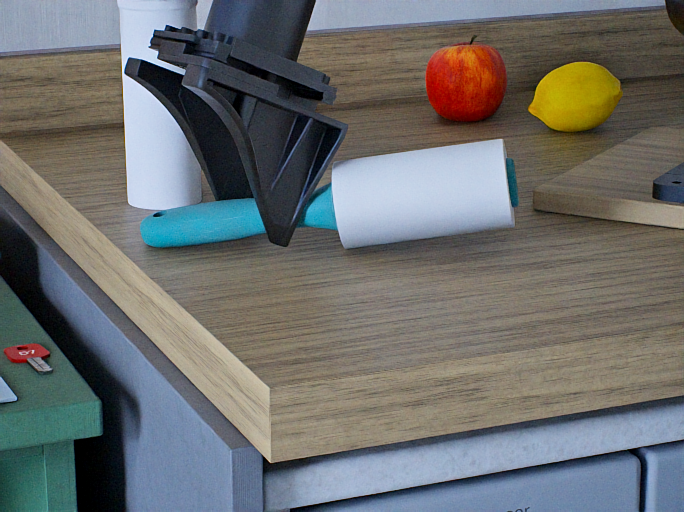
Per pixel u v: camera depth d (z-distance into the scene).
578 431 0.944
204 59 0.964
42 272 1.208
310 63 1.444
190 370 0.944
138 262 1.028
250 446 0.859
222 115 0.990
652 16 1.557
